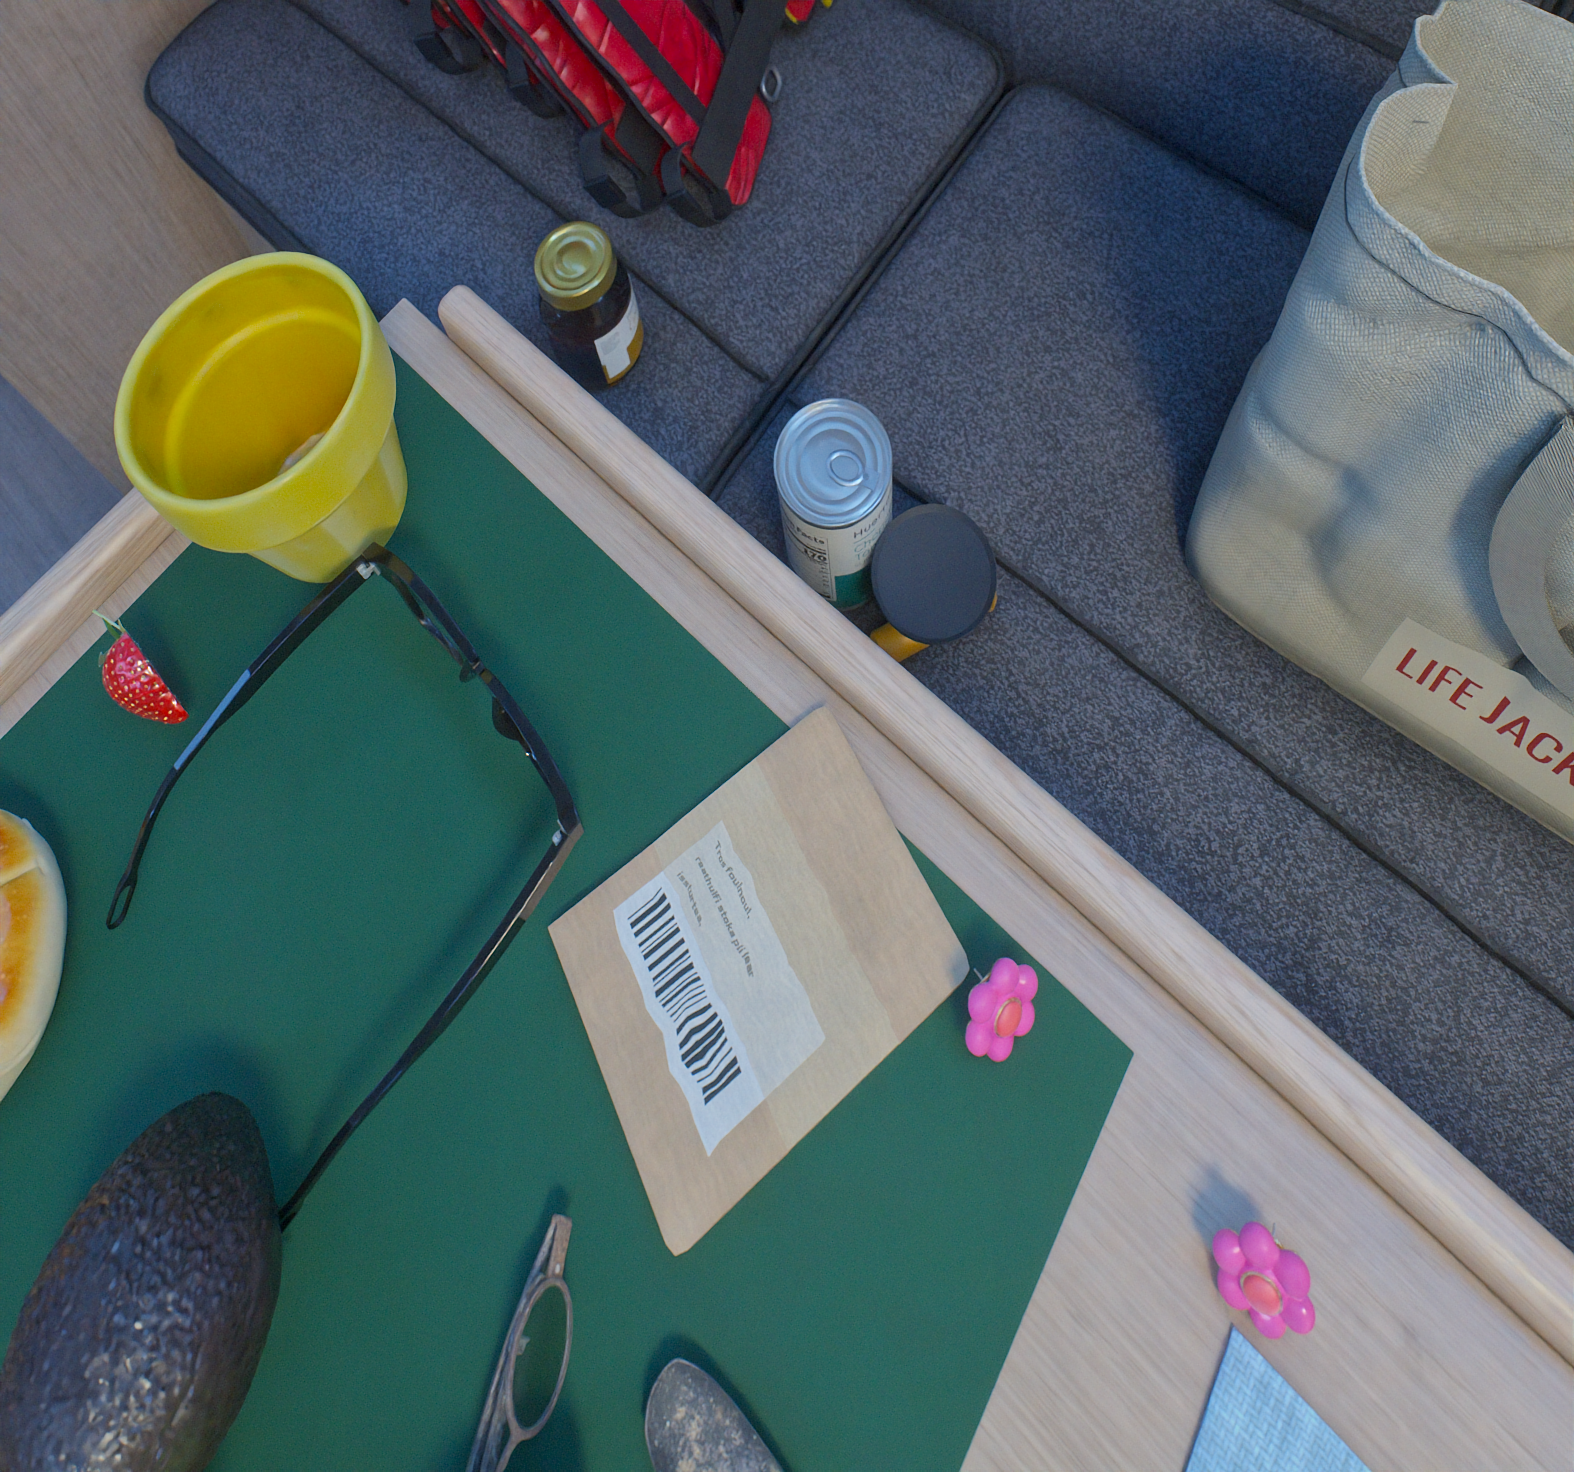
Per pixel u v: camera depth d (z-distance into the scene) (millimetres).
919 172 958
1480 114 612
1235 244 889
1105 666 718
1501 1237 341
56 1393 293
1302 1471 328
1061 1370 343
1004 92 1089
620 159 905
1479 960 624
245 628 483
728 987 398
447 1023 373
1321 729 686
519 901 382
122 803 447
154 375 449
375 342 446
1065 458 792
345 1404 348
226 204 1198
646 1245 364
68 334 1150
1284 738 686
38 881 408
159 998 409
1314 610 669
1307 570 663
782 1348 349
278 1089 392
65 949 420
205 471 467
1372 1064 598
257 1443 344
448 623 433
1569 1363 341
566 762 446
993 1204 365
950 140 979
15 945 392
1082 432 801
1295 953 626
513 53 942
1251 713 695
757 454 823
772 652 468
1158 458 786
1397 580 601
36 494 1353
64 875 433
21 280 1088
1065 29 989
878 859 418
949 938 403
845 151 961
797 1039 388
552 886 422
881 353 855
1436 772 670
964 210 924
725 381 856
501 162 972
